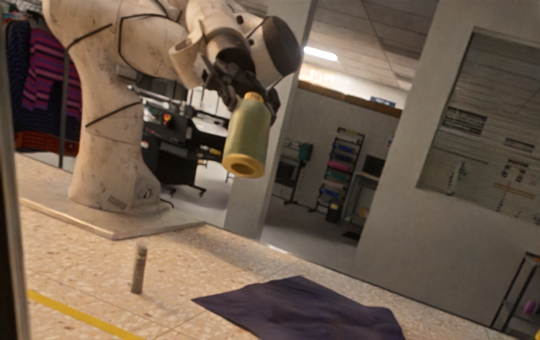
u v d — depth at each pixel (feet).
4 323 0.755
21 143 8.453
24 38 7.600
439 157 9.598
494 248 9.733
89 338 1.442
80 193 2.714
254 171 1.966
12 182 0.738
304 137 23.564
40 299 1.579
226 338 1.735
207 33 2.124
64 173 3.537
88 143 2.634
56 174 3.423
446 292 10.325
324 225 20.715
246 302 2.123
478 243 9.799
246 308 2.062
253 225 11.256
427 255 10.202
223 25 2.128
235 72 2.009
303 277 2.832
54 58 8.032
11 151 0.730
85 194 2.709
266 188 10.863
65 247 2.103
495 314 10.108
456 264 10.071
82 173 2.696
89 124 2.578
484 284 10.021
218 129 16.226
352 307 2.518
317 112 22.991
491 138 9.185
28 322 0.778
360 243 10.580
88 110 2.571
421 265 10.310
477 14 8.570
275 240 14.682
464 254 9.956
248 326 1.846
